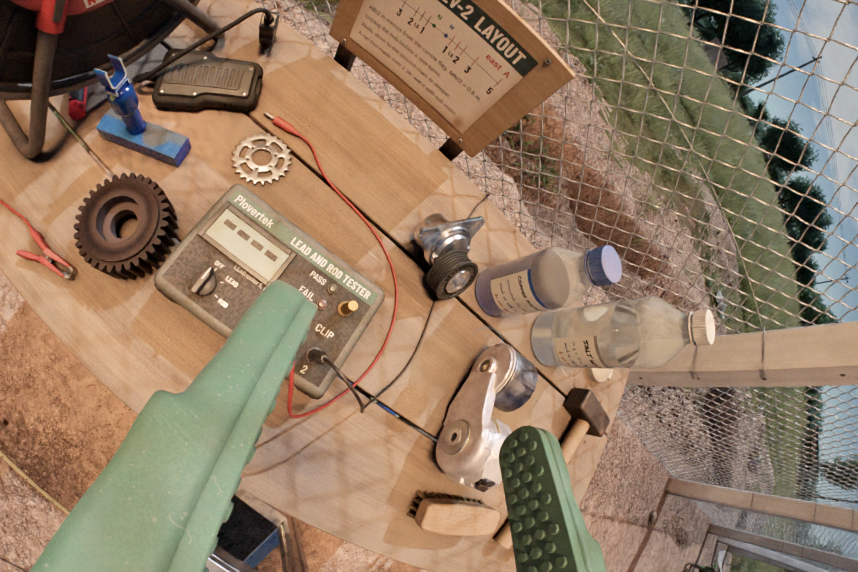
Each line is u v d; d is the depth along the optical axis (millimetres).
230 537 685
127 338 240
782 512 974
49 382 536
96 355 222
